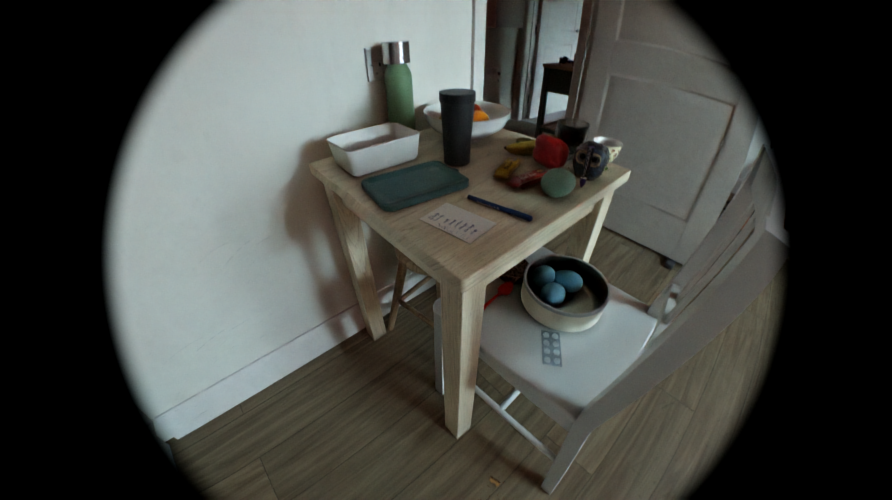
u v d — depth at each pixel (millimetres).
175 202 624
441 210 576
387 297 1271
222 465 825
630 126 1445
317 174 751
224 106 605
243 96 622
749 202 465
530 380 604
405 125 831
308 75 693
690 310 314
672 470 797
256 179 731
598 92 1488
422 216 563
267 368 1015
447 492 804
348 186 665
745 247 249
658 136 1362
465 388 721
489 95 3148
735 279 249
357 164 671
